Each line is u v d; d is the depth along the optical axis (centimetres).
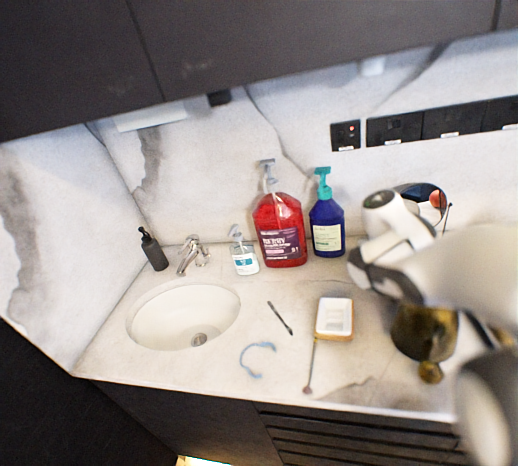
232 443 103.9
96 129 98.1
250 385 68.9
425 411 56.2
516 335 27.0
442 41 39.3
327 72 73.7
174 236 123.9
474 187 84.5
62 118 59.4
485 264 26.5
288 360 71.9
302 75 75.4
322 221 89.5
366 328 73.9
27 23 48.8
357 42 41.4
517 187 81.9
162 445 126.4
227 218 111.6
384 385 61.9
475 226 32.5
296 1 39.8
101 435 95.2
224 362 75.5
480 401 19.8
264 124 85.7
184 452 129.9
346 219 100.9
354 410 61.4
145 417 105.5
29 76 54.9
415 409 56.9
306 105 79.9
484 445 19.3
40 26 48.7
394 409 57.8
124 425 105.3
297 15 40.8
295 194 98.8
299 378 67.6
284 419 78.1
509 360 20.1
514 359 20.0
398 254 52.6
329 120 81.2
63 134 85.9
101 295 97.3
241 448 105.9
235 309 102.7
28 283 74.3
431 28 38.6
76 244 88.8
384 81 72.4
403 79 71.2
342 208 89.3
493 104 69.8
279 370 70.3
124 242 109.1
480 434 19.5
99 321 95.9
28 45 51.1
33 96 57.5
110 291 101.2
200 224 116.4
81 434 87.9
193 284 109.3
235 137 90.2
